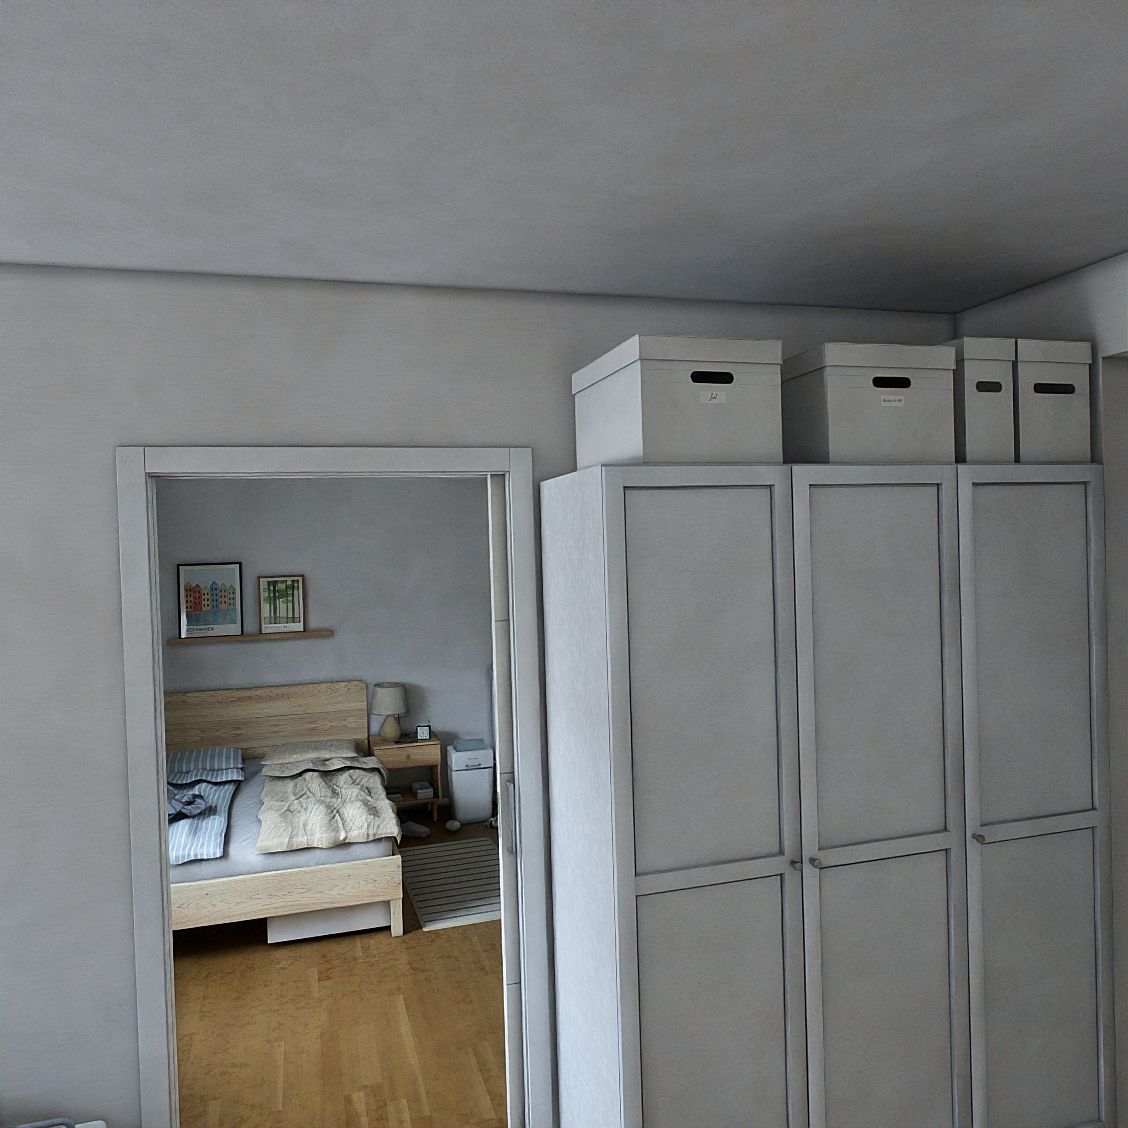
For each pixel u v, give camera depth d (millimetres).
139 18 1253
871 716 2315
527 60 1391
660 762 2146
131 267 2319
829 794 2280
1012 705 2443
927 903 2368
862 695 2307
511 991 2686
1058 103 1584
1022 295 2798
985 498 2413
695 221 2111
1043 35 1365
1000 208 2087
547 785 2672
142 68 1381
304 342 2464
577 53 1376
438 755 5994
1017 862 2452
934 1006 2377
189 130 1586
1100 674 2515
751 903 2219
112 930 2336
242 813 4659
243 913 4039
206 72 1398
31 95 1450
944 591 2365
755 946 2223
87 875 2318
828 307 2934
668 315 2774
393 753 5908
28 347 2271
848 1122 2303
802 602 2241
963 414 2426
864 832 2311
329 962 3993
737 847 2207
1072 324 2623
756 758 2220
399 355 2538
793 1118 2243
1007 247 2374
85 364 2309
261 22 1271
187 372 2379
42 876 2288
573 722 2392
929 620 2364
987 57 1424
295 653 6086
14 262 2253
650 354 2145
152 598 2357
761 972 2228
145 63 1367
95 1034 2326
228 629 5910
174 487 5861
